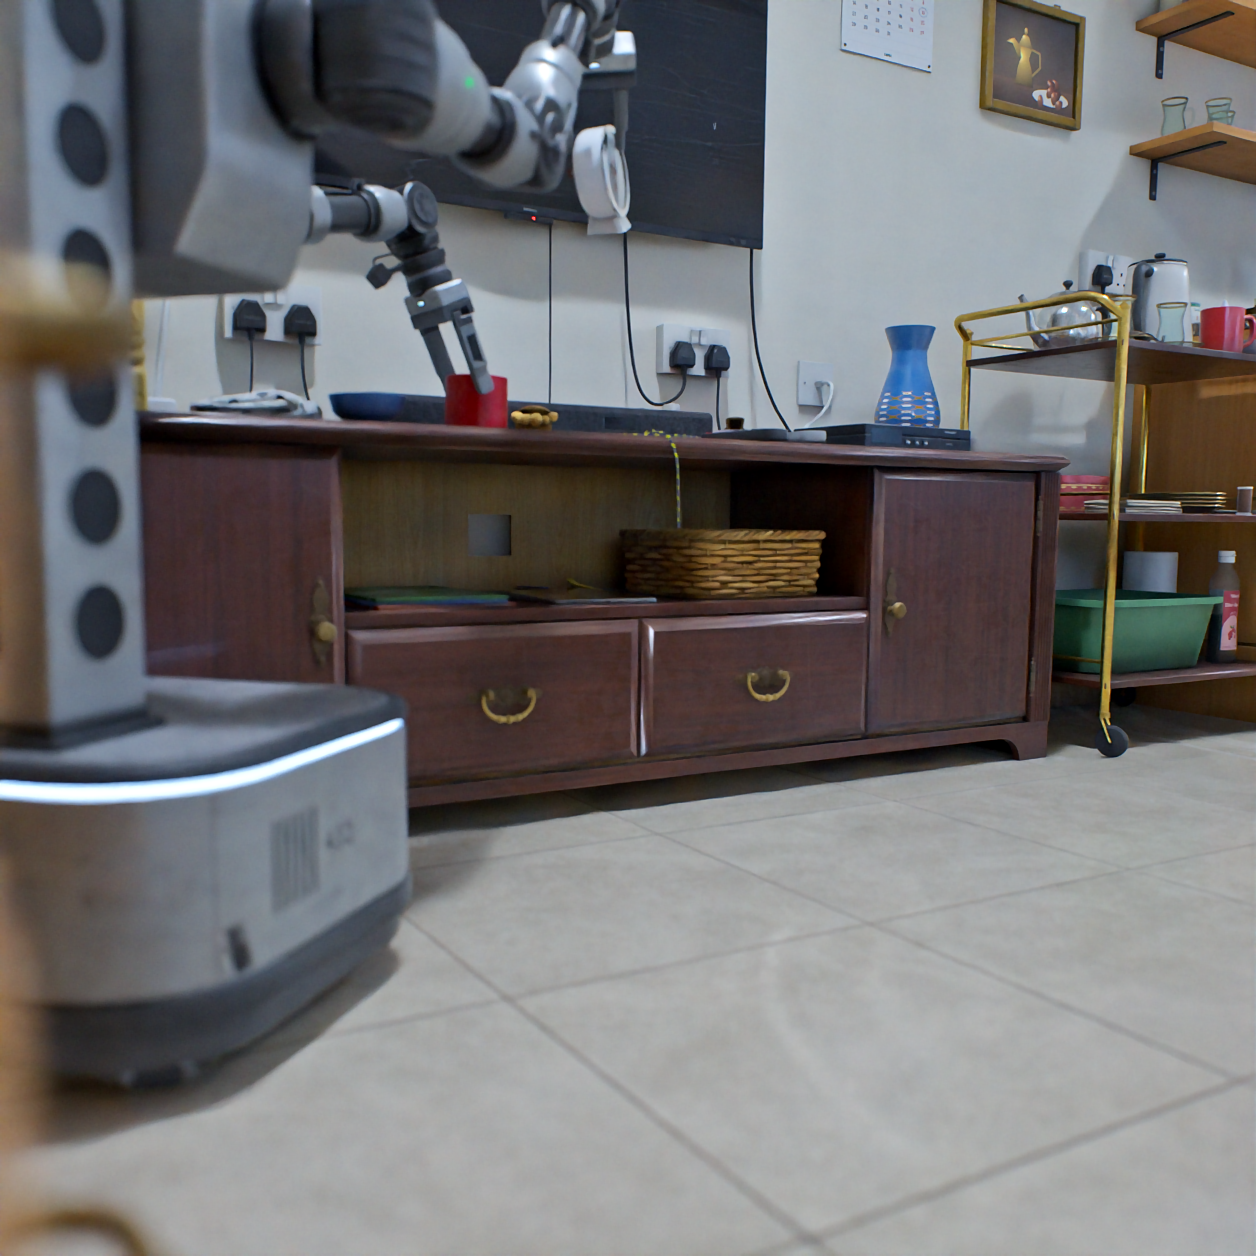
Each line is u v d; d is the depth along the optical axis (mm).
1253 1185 812
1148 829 1752
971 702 2162
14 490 889
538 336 2151
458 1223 759
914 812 1840
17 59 853
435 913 1350
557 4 1428
